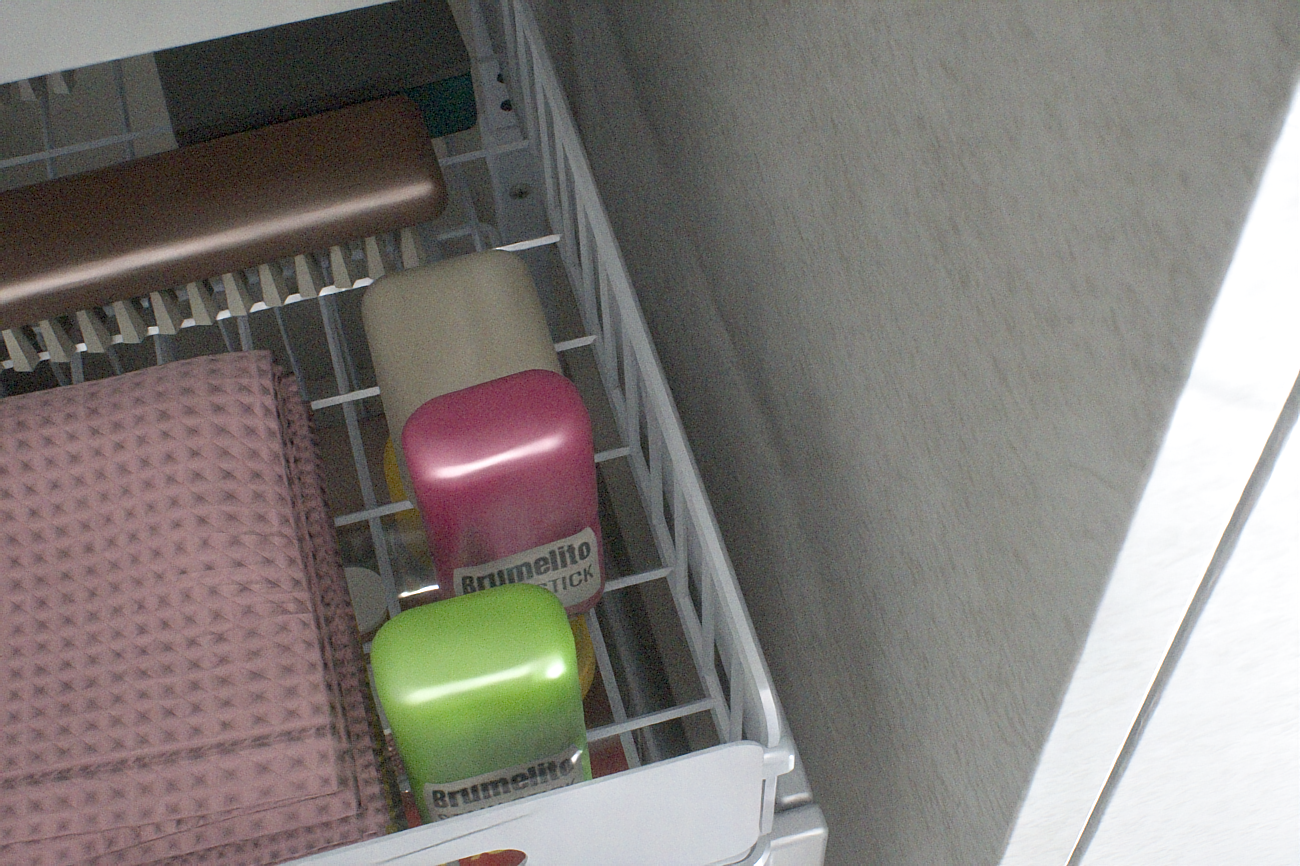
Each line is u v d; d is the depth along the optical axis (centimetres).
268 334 93.2
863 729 51.0
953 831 43.7
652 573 49.8
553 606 39.3
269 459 43.6
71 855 38.7
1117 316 26.5
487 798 42.4
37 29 32.6
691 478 42.8
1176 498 27.8
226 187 52.8
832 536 49.0
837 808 57.9
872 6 34.4
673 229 61.8
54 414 44.0
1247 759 39.3
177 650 41.3
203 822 39.1
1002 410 32.6
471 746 39.9
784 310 48.0
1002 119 29.2
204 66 56.6
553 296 84.0
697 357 63.2
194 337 91.8
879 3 33.9
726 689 76.2
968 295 32.9
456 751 39.9
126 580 42.3
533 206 78.5
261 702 40.5
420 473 41.6
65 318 54.6
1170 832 42.2
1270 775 40.8
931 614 40.8
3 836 38.7
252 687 40.7
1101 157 25.7
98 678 41.0
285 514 43.1
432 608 39.3
